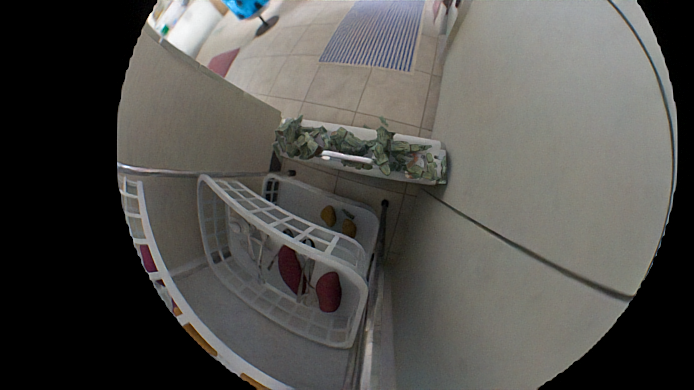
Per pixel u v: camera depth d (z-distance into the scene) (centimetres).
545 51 8.7
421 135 70.2
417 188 67.1
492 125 19.0
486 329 5.3
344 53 73.4
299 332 11.5
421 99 72.4
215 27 78.1
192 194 14.6
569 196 5.6
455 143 32.0
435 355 6.5
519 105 13.5
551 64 8.2
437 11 48.6
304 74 71.4
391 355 12.8
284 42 74.3
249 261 21.7
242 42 74.1
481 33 25.0
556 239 5.4
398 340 16.4
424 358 7.0
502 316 5.2
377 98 71.4
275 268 22.6
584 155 5.0
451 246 20.0
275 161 58.7
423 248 30.9
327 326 16.8
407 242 46.8
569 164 6.3
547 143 9.0
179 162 10.8
